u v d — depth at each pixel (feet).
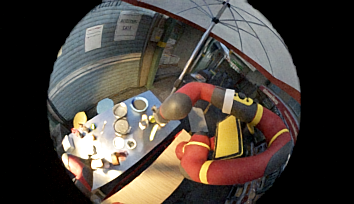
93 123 1.384
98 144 1.232
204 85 0.948
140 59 5.021
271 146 0.205
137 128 2.056
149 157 3.760
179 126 6.434
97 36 1.324
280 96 4.129
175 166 1.765
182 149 1.953
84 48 1.148
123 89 5.951
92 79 2.871
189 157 1.015
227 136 1.002
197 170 0.724
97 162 0.916
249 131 0.670
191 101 0.839
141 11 1.729
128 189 0.868
